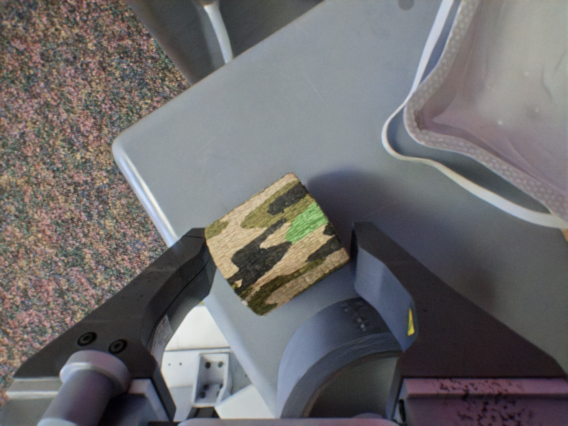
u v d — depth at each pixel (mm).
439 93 141
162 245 1105
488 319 99
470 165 178
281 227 133
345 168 181
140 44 1073
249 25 563
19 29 1086
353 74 178
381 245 134
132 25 1071
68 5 1076
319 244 133
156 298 119
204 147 184
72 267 1121
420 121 137
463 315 101
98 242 1113
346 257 142
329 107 180
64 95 1092
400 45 177
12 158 1110
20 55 1090
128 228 1106
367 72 178
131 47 1075
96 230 1111
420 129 137
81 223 1112
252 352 189
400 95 178
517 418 77
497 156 140
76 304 1127
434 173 179
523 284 181
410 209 181
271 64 180
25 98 1097
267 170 183
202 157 184
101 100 1088
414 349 92
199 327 629
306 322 183
